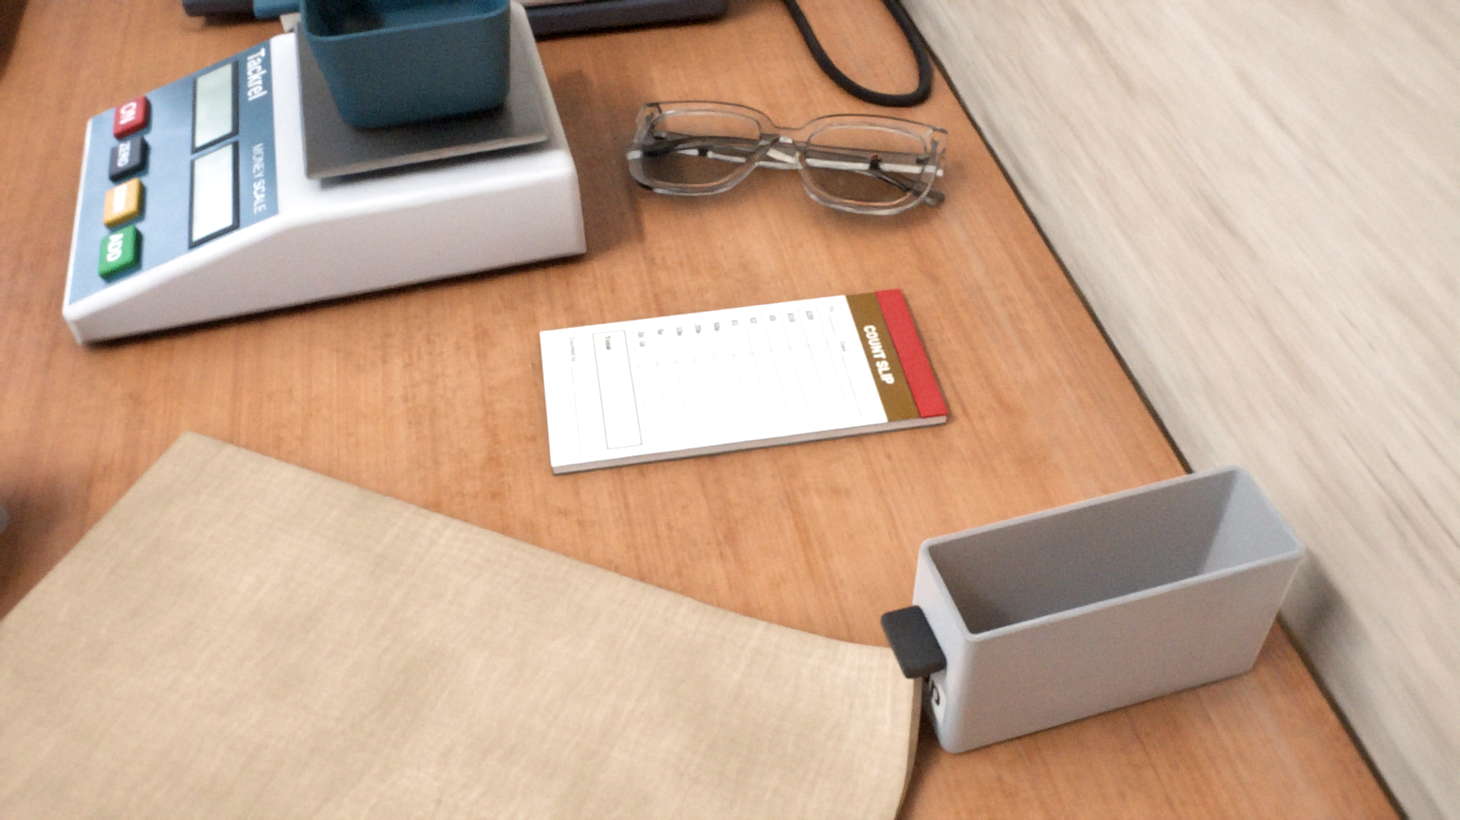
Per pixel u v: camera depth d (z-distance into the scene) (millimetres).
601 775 395
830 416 496
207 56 700
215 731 408
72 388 523
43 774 399
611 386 510
